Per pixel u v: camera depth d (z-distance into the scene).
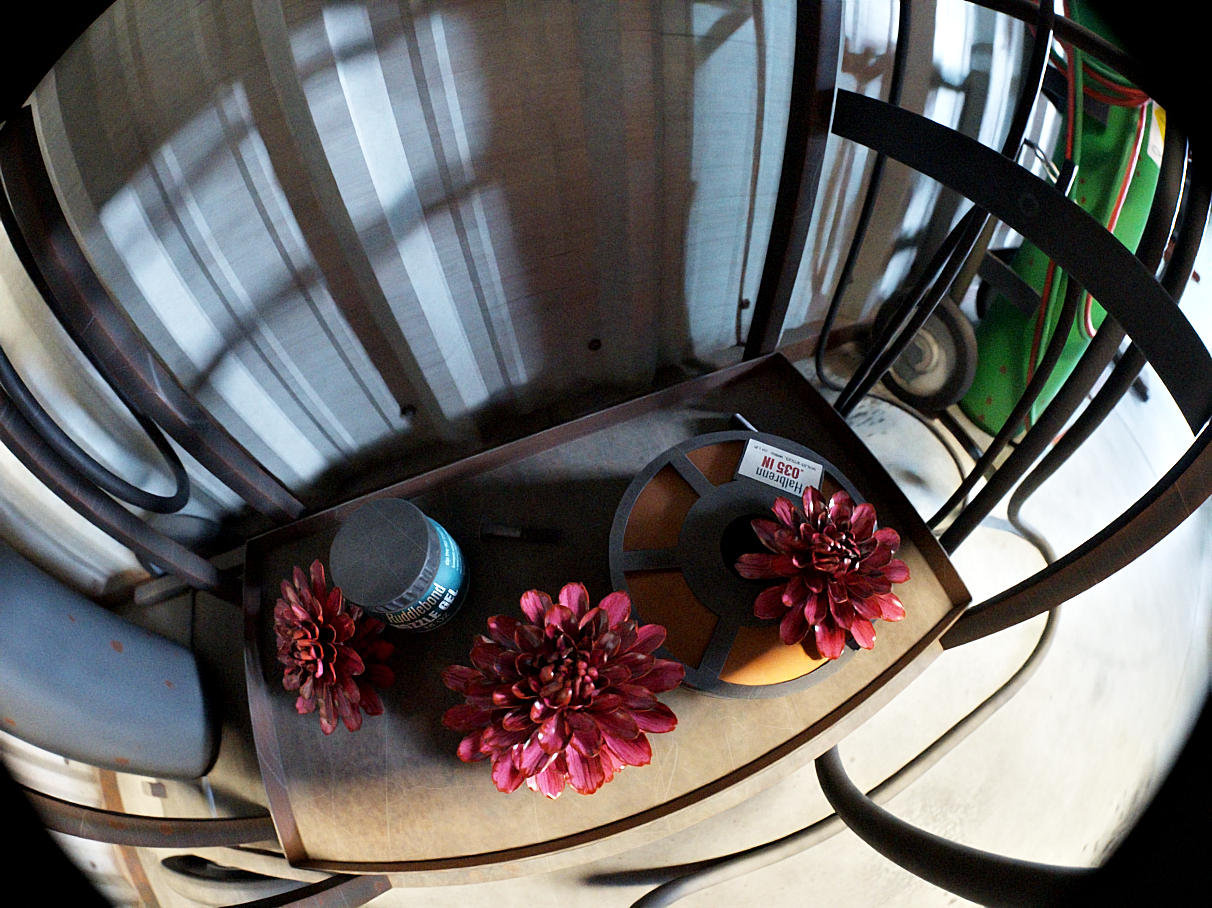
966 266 0.370
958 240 0.188
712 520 0.264
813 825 0.239
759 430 0.373
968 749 0.234
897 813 0.218
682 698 0.241
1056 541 0.350
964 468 0.450
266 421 0.349
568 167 0.302
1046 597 0.132
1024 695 0.243
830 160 0.363
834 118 0.202
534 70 0.222
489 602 0.295
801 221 0.277
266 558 0.323
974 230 0.164
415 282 0.308
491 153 0.269
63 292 0.083
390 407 0.426
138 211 0.147
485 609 0.292
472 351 0.418
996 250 0.344
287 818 0.164
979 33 0.172
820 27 0.141
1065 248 0.093
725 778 0.198
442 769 0.215
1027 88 0.066
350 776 0.205
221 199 0.192
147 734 0.136
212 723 0.220
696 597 0.236
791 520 0.248
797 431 0.368
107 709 0.105
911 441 0.502
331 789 0.195
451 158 0.259
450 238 0.315
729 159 0.337
